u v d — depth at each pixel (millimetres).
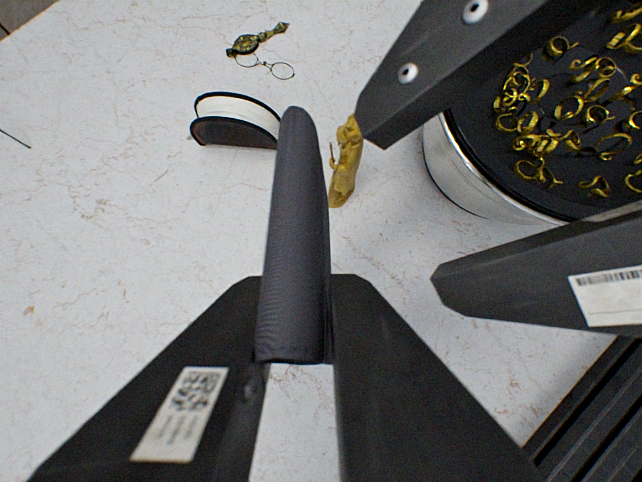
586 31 241
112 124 378
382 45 390
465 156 204
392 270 332
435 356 62
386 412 50
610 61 233
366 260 335
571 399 294
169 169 364
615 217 64
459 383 55
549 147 204
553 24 71
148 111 380
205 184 359
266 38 391
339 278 92
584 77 235
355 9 402
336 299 81
